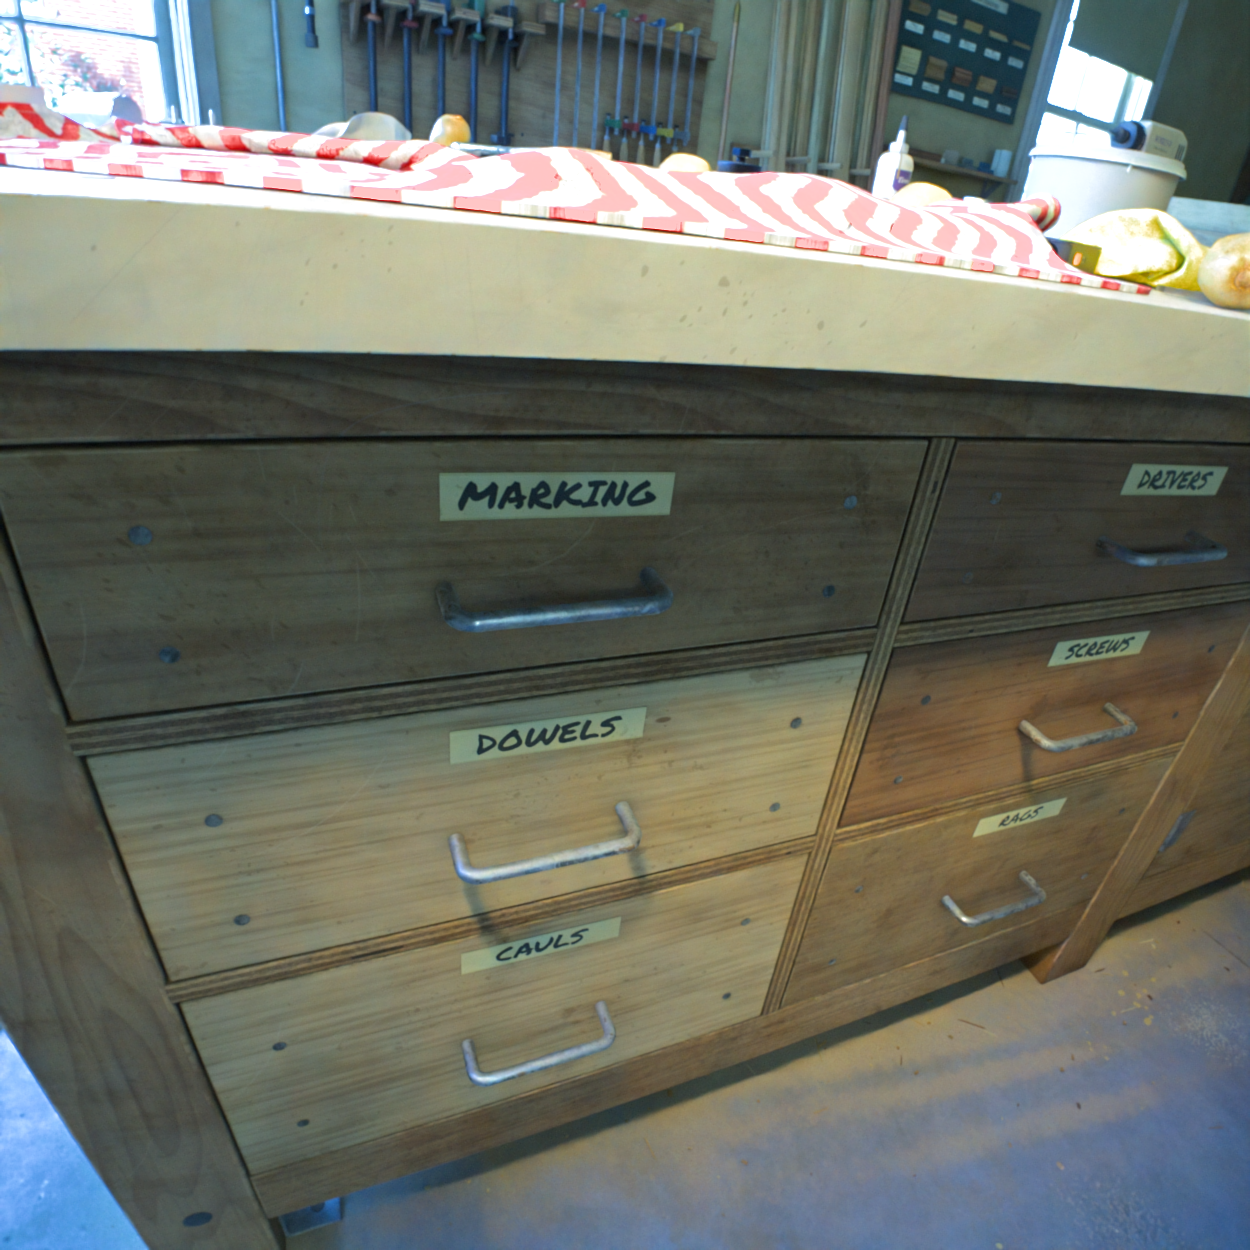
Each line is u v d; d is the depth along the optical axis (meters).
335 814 0.430
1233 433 0.572
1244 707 0.833
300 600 0.359
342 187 0.267
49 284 0.194
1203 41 4.243
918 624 0.541
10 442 0.281
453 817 0.466
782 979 0.734
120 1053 0.458
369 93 2.495
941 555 0.514
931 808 0.677
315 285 0.220
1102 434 0.515
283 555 0.345
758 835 0.596
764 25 3.030
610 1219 0.739
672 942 0.627
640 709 0.479
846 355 0.301
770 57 3.013
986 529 0.518
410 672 0.402
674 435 0.399
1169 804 0.887
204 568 0.334
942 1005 0.996
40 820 0.361
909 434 0.450
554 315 0.251
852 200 0.395
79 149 0.380
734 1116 0.842
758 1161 0.804
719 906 0.626
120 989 0.433
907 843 0.692
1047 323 0.332
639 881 0.568
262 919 0.449
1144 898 1.025
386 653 0.391
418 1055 0.576
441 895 0.496
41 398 0.277
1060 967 1.029
